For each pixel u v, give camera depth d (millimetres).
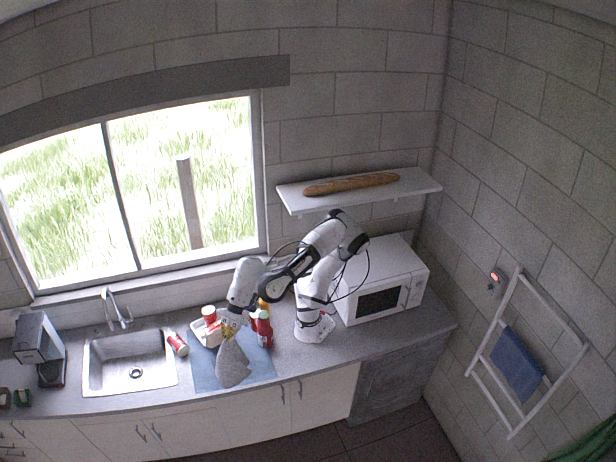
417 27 1539
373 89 1675
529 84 1226
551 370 1341
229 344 1403
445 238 2063
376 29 1497
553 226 1281
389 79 1667
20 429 1433
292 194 1742
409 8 1469
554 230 1279
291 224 1973
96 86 1246
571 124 1077
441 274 2159
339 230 1446
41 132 1244
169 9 1181
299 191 1765
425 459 2138
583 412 1122
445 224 2039
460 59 1585
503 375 1560
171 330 1915
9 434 1433
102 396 1532
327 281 1668
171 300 1983
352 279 1868
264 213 1935
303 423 2154
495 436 1745
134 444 1780
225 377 1458
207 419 1805
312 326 1833
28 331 1408
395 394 2245
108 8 1080
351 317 1914
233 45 1362
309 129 1698
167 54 1290
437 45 1624
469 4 1382
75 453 1700
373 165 1928
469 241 1856
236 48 1374
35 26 978
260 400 1834
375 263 1966
